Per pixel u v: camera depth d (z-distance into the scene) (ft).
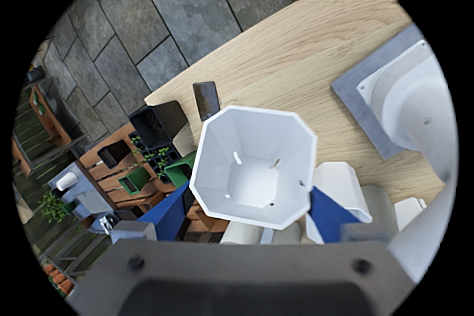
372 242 0.255
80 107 6.833
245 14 3.499
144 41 4.511
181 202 0.494
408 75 0.688
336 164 1.286
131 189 2.661
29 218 6.114
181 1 3.732
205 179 0.631
